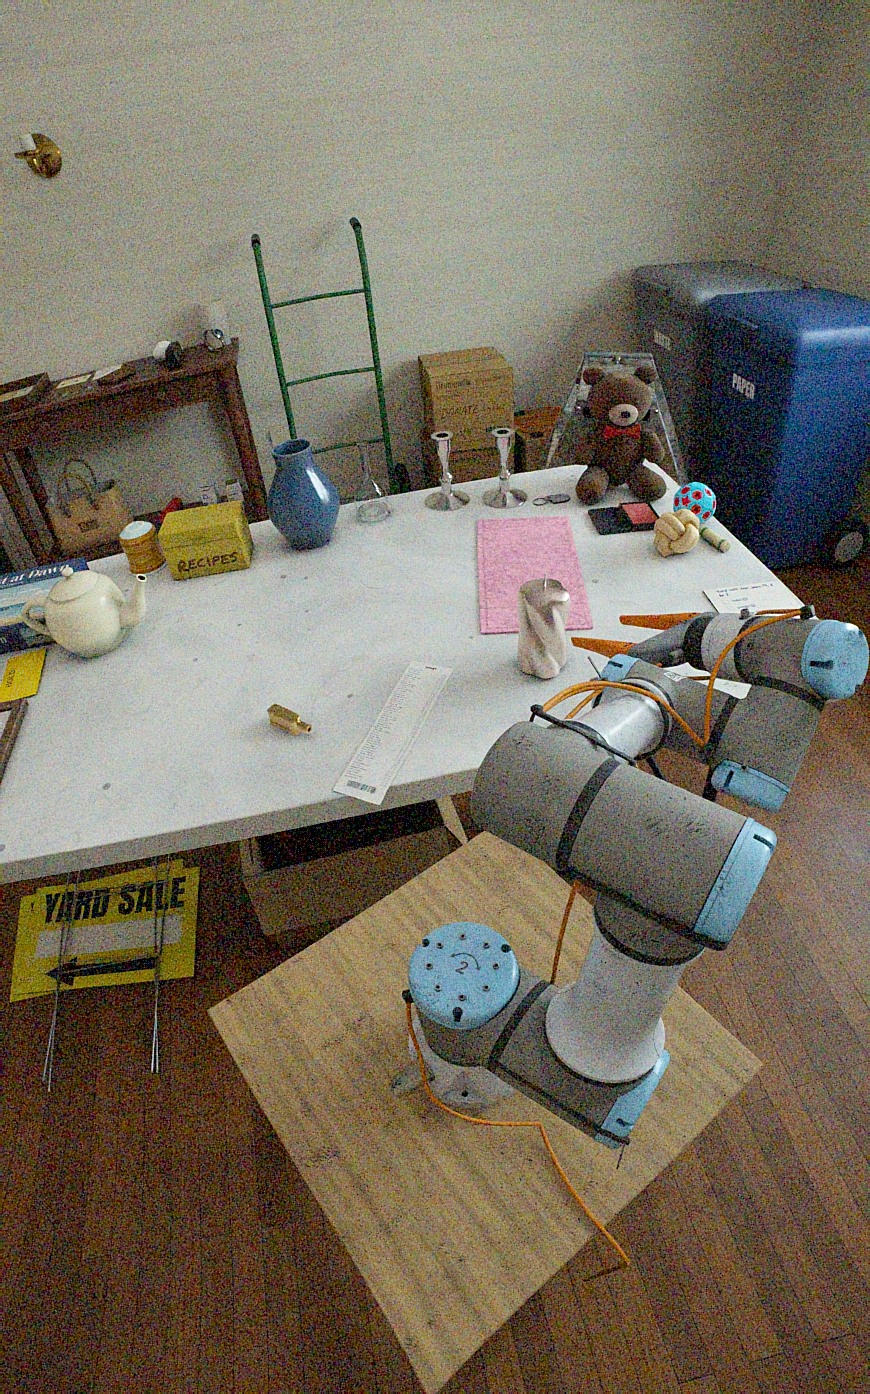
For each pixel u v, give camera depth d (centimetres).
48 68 178.1
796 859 150.6
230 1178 113.3
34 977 145.7
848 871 146.1
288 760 89.3
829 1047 118.9
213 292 229.4
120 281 219.4
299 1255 103.3
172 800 86.1
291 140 201.6
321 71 190.6
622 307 261.1
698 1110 60.1
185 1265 102.9
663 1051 49.0
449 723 91.3
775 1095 114.2
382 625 108.3
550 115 209.8
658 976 39.4
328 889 132.5
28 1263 104.5
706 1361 88.7
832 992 126.6
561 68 201.2
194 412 258.0
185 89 186.9
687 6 197.0
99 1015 139.0
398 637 105.7
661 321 237.6
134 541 123.1
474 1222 55.2
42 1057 132.1
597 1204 55.2
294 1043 69.6
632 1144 58.7
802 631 51.5
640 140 219.3
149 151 195.3
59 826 84.4
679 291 215.3
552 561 116.1
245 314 237.3
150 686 103.4
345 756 88.9
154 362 229.5
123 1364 94.3
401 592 114.3
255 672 103.1
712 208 238.9
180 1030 135.8
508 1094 62.7
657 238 243.9
